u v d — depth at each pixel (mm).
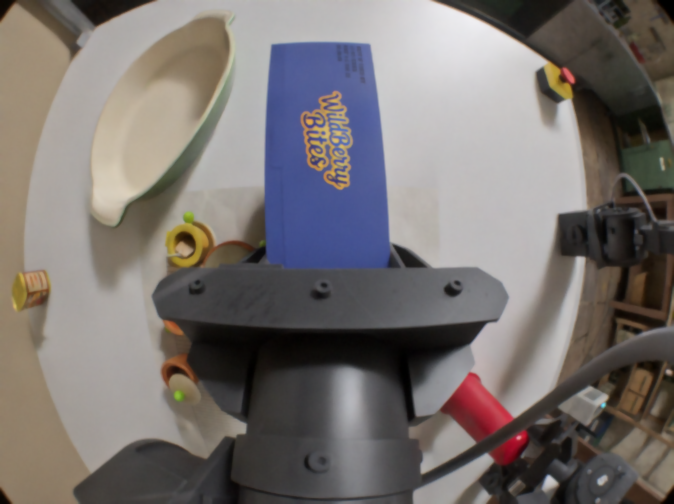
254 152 305
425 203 329
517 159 341
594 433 1207
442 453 364
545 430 168
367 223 121
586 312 1383
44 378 270
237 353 86
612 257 226
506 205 342
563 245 354
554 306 368
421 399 73
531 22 854
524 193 345
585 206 371
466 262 340
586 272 1352
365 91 117
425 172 327
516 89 336
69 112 251
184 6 264
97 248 286
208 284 70
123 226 290
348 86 116
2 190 155
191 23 220
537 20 787
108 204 230
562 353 386
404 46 312
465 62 323
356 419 57
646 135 899
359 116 118
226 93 258
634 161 1110
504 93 333
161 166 284
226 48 266
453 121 327
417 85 318
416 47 314
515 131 339
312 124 116
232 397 73
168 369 274
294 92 114
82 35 198
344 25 301
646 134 900
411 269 74
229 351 87
